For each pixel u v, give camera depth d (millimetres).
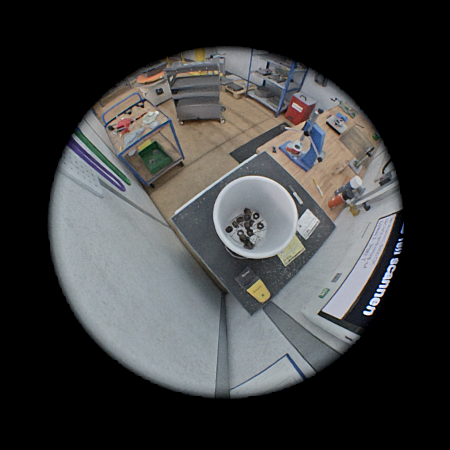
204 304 780
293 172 987
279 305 598
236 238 768
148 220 1035
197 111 1939
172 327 369
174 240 1407
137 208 962
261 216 796
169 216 1827
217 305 986
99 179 592
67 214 258
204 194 827
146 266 528
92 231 338
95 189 466
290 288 664
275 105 2134
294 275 732
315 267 642
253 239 763
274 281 725
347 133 1140
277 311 562
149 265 559
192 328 458
